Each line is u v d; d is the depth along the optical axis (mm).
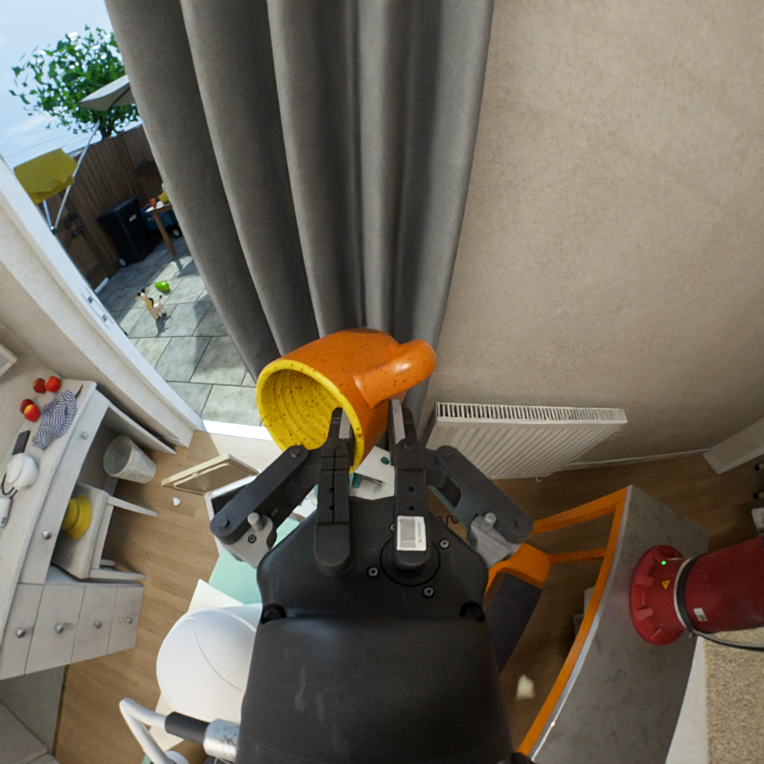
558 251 395
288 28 99
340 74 197
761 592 103
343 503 98
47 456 586
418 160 284
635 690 202
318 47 135
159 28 85
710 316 415
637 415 852
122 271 2795
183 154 184
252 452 1435
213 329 1996
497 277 461
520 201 337
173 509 1205
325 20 128
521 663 807
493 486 111
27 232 373
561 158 268
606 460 1293
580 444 882
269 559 81
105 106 1159
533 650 838
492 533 98
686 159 197
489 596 872
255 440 1477
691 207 250
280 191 287
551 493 1303
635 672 223
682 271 352
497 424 744
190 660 154
